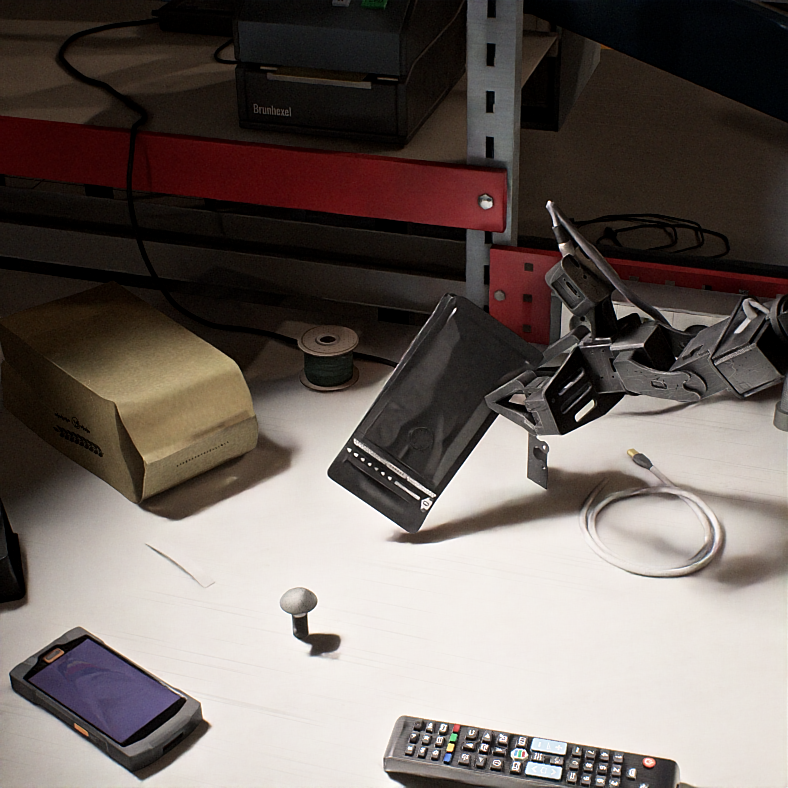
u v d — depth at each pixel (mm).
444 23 1664
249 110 1634
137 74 1823
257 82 1613
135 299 1518
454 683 1173
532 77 3546
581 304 1184
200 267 1734
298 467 1436
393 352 1622
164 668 1196
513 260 1579
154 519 1369
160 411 1356
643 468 1421
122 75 1821
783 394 1461
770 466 1419
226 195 1648
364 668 1191
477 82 1500
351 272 1672
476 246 1598
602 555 1300
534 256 1568
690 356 1148
